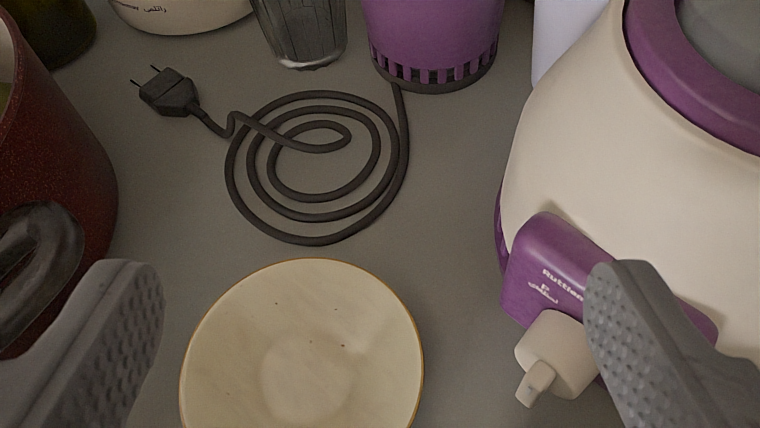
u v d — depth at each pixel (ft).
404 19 1.110
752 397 0.295
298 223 1.137
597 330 0.419
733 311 0.636
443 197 1.145
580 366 0.698
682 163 0.575
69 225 0.788
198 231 1.144
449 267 1.064
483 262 1.064
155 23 1.384
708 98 0.542
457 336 0.994
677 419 0.309
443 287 1.044
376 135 1.216
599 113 0.656
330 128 1.248
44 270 0.749
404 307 0.959
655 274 0.391
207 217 1.160
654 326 0.345
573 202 0.706
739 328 0.648
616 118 0.627
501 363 0.964
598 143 0.661
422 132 1.236
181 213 1.169
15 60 0.886
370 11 1.163
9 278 0.887
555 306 0.743
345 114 1.261
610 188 0.657
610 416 0.907
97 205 1.066
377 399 0.905
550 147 0.742
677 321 0.348
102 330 0.337
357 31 1.419
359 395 0.925
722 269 0.612
